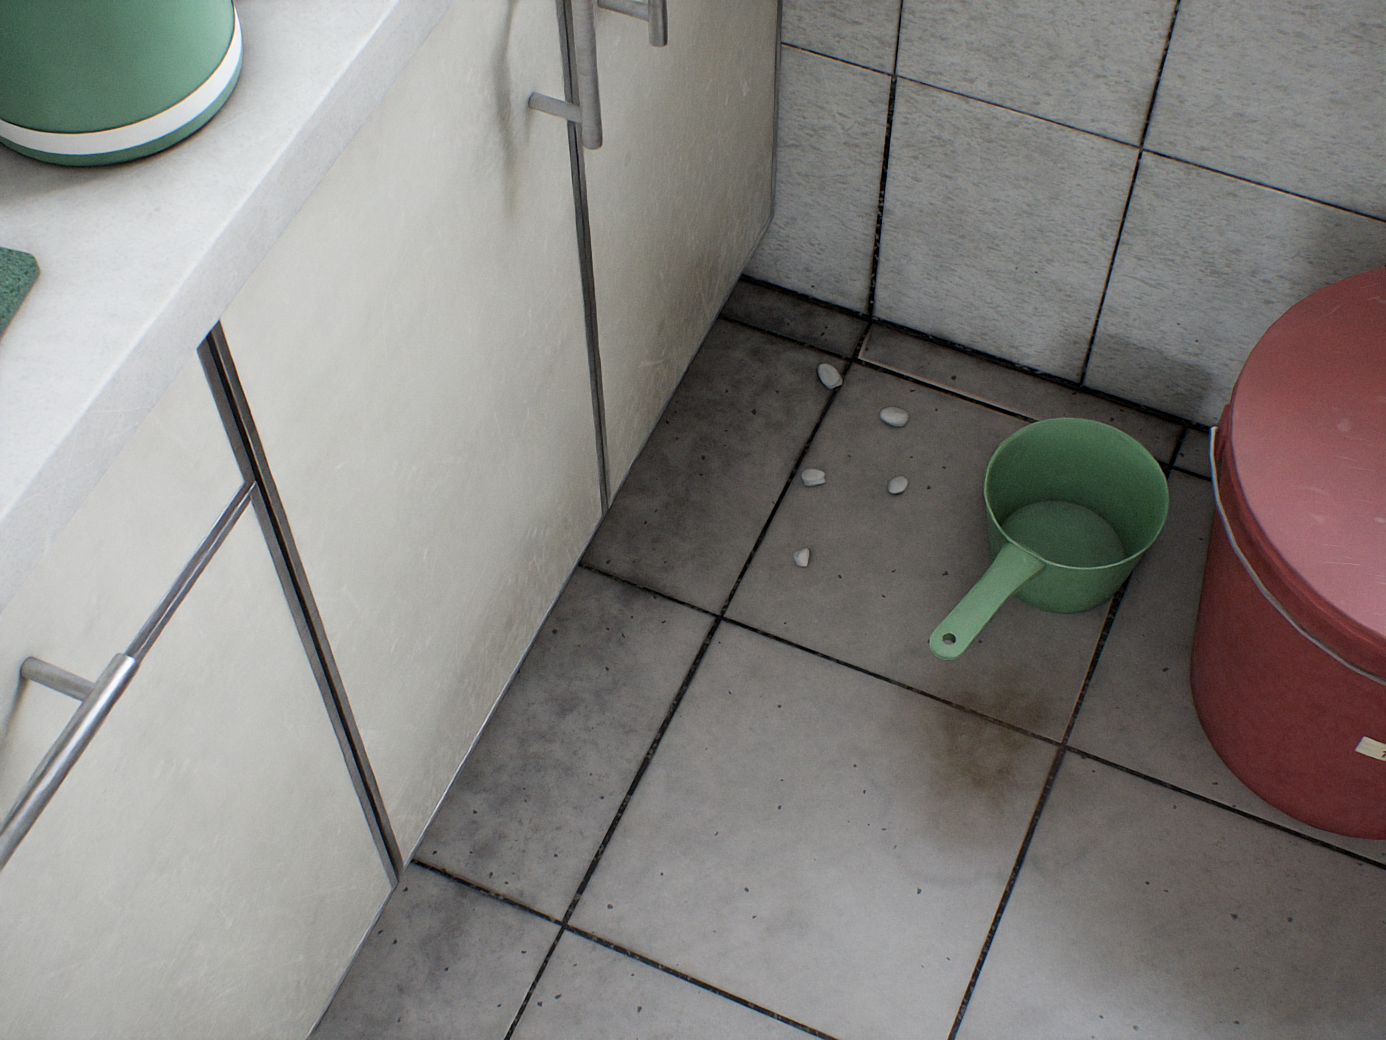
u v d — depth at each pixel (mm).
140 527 880
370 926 1377
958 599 1641
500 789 1552
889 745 1567
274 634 1056
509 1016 1451
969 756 1560
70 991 975
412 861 1521
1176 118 1464
